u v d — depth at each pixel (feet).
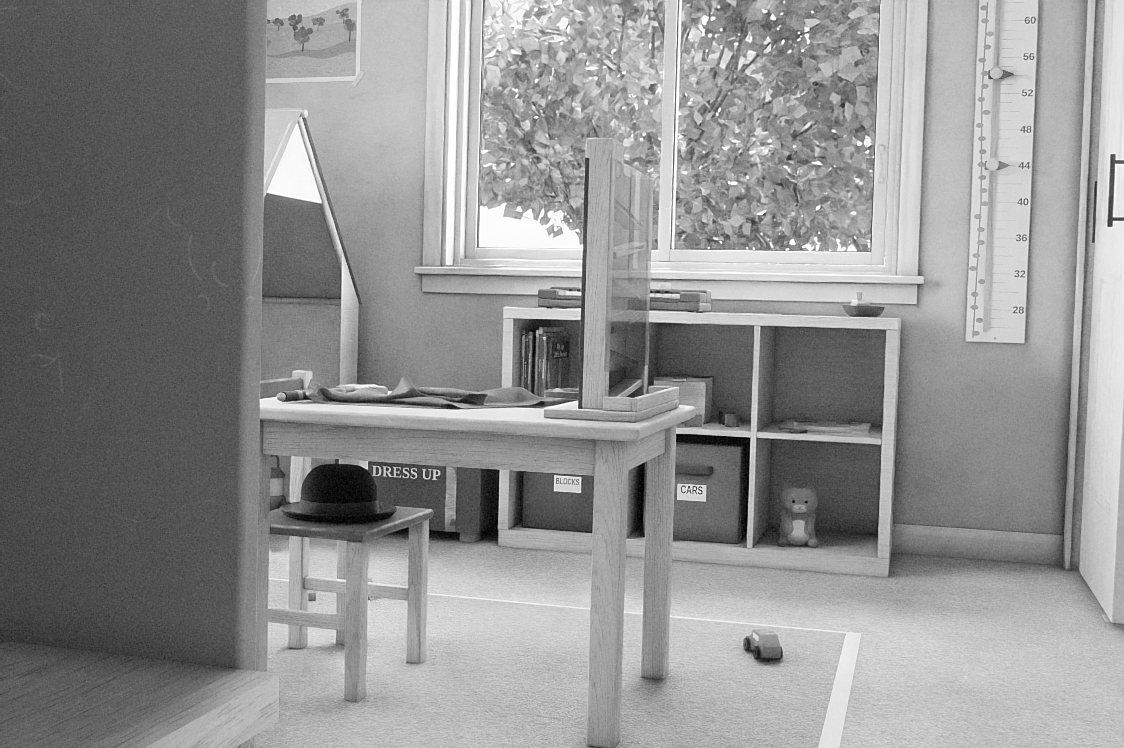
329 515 7.258
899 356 12.100
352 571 7.031
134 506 1.790
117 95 1.774
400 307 13.483
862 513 12.158
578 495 11.834
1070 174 11.624
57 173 1.805
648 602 7.655
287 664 7.749
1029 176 11.684
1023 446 11.822
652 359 12.413
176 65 1.746
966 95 11.848
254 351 1.756
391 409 6.860
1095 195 11.147
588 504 11.810
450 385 13.360
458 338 13.317
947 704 7.359
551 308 12.023
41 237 1.816
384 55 13.430
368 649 8.144
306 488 7.428
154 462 1.778
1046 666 8.231
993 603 10.050
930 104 11.939
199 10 1.734
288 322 13.651
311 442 6.843
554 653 8.176
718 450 11.447
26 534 1.842
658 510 7.618
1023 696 7.553
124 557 1.797
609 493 6.359
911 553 12.097
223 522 1.752
